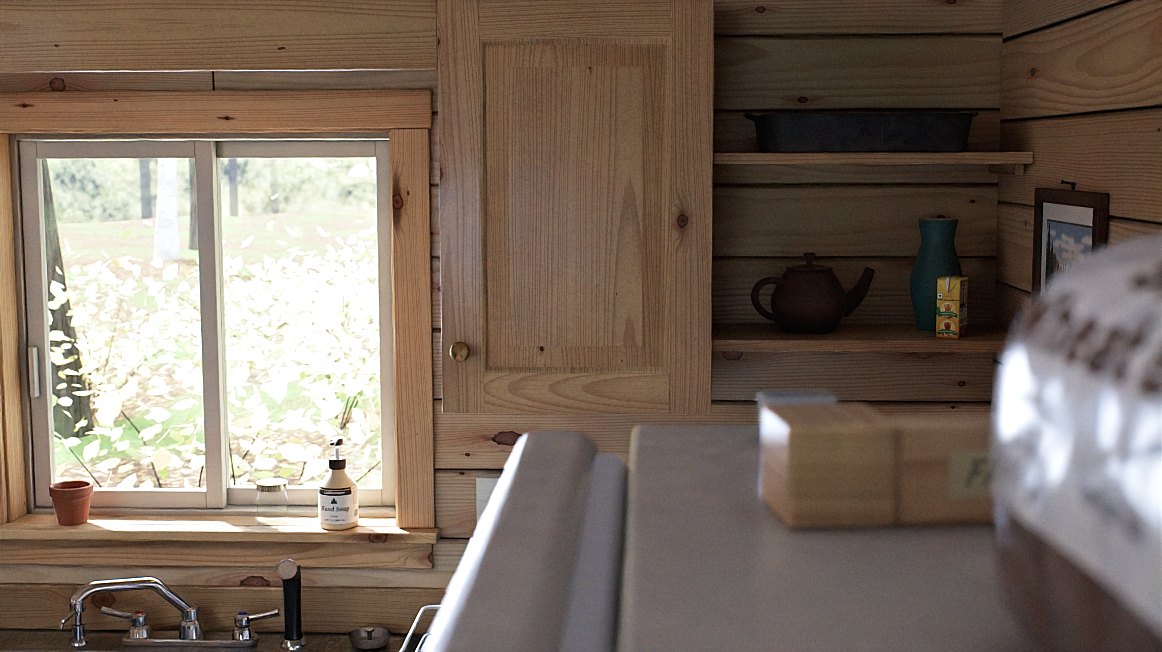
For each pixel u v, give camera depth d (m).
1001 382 0.417
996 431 0.419
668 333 2.479
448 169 2.464
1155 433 0.312
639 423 2.824
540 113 2.447
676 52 2.424
